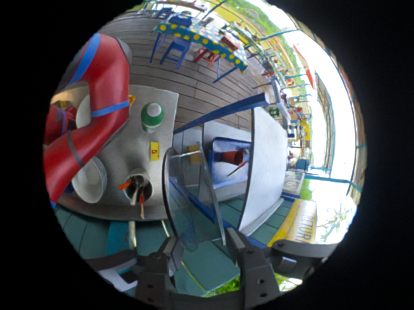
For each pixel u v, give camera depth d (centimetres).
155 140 37.2
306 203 30.5
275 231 27.1
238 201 61.5
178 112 126.8
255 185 26.6
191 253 20.6
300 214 24.0
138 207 32.2
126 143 30.8
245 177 65.4
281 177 44.1
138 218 25.6
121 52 7.1
